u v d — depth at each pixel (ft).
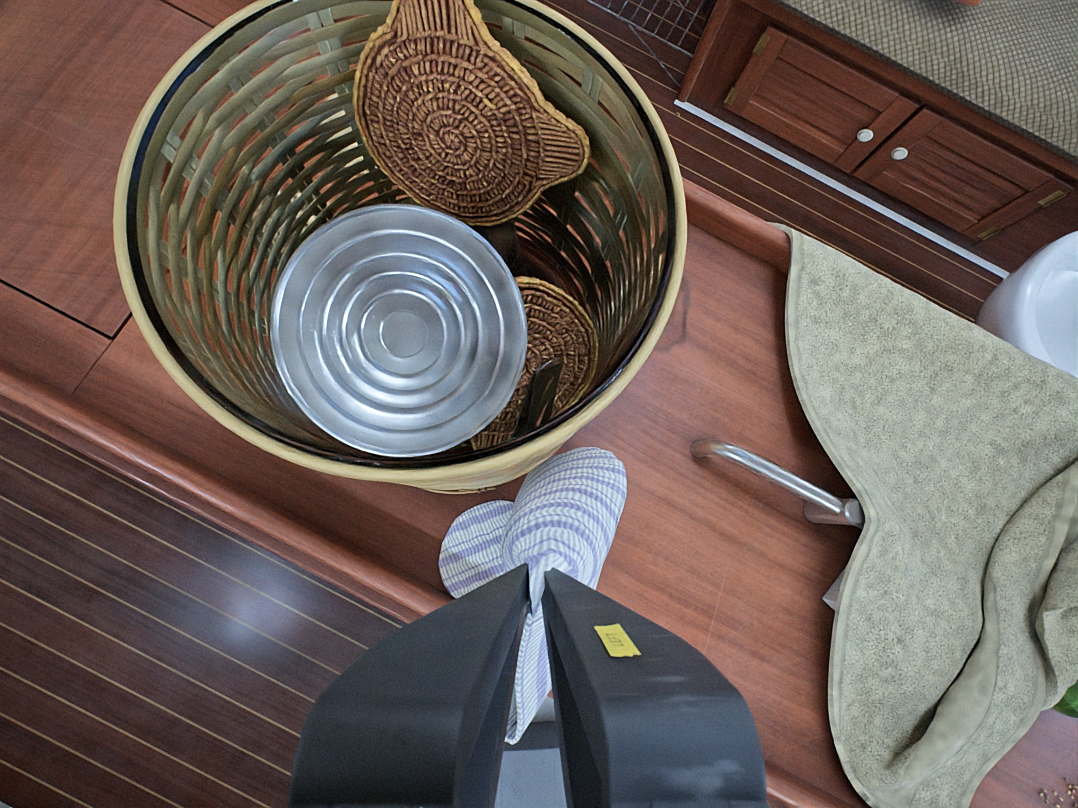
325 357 0.534
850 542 1.278
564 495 0.625
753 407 1.318
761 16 3.481
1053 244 2.911
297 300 0.523
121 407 1.161
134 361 1.182
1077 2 3.161
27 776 3.007
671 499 1.252
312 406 0.538
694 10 4.549
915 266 4.290
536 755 2.565
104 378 1.169
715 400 1.311
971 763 1.170
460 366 0.550
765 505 1.273
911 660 1.158
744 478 1.281
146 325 0.559
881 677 1.170
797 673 1.206
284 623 3.298
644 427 1.279
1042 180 3.523
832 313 1.312
